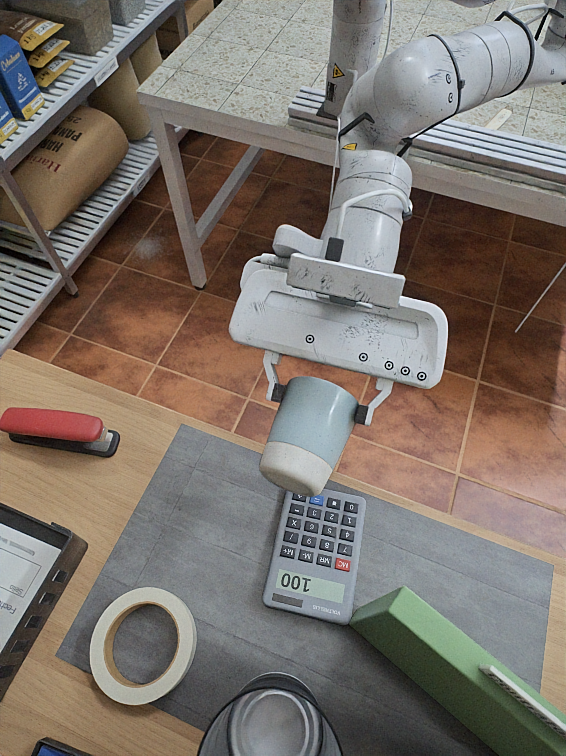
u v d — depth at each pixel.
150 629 0.532
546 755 0.319
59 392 0.680
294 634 0.530
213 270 1.778
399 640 0.384
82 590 0.553
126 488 0.612
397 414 1.487
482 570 0.563
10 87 1.225
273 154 2.109
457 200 1.965
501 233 1.873
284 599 0.529
